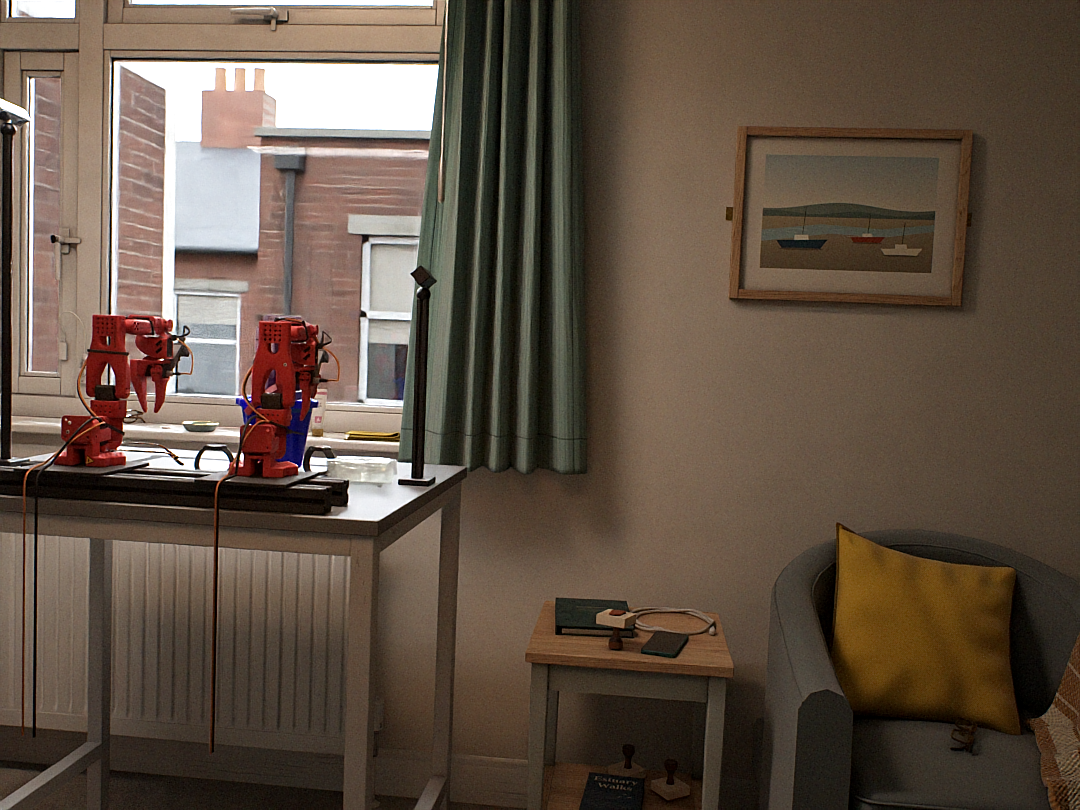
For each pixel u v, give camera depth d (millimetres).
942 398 2290
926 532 2221
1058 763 1761
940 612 2019
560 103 2209
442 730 2120
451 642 2106
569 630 2069
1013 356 2267
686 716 2402
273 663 2394
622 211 2346
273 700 2399
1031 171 2239
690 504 2370
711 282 2333
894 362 2297
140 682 2435
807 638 1879
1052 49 2219
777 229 2298
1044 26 2217
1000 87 2236
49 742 2577
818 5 2268
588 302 2368
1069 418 2262
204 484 1488
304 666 2385
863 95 2269
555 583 2418
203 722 2424
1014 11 2223
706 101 2309
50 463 1487
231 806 2391
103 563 2198
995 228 2255
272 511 1477
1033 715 2080
